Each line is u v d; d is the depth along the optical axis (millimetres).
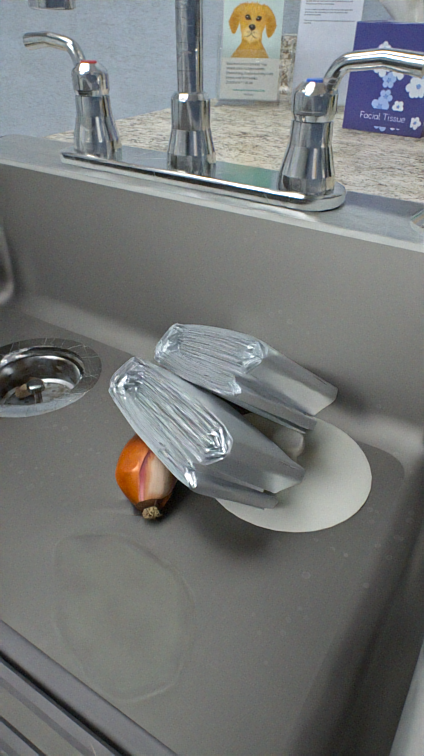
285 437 371
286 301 411
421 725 113
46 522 339
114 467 380
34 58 1344
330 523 339
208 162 438
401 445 400
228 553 321
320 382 346
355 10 804
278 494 355
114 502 353
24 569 310
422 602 166
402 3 664
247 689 257
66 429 414
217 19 1053
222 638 277
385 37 650
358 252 362
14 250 562
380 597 293
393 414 405
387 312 371
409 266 348
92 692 133
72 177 473
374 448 401
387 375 393
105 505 351
